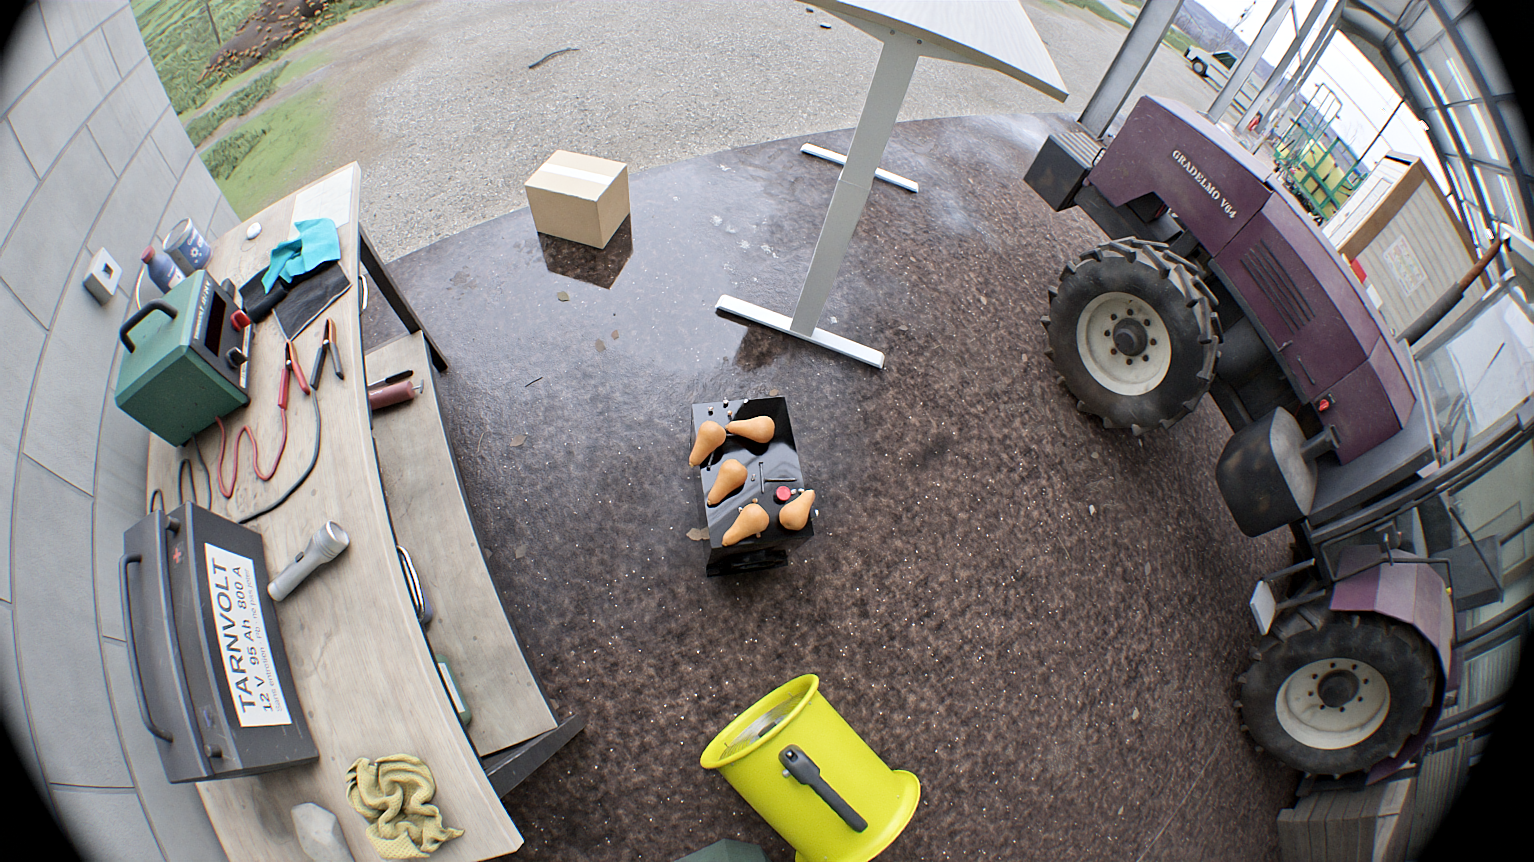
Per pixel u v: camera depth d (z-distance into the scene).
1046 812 1.035
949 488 1.603
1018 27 0.949
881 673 1.277
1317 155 4.157
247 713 0.270
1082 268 1.571
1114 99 3.138
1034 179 1.985
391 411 1.219
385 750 0.387
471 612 1.005
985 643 1.343
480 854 0.346
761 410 1.276
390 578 0.500
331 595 0.467
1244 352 1.273
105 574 0.250
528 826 0.915
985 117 3.119
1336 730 0.616
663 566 1.368
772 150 2.420
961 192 2.495
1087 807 1.030
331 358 0.633
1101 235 2.593
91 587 0.205
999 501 1.600
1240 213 1.091
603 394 1.613
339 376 0.608
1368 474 0.707
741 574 1.386
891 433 1.681
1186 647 1.346
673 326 1.783
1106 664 1.315
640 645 1.246
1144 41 2.565
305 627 0.434
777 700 1.131
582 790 1.005
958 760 1.144
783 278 1.966
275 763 0.264
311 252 0.689
